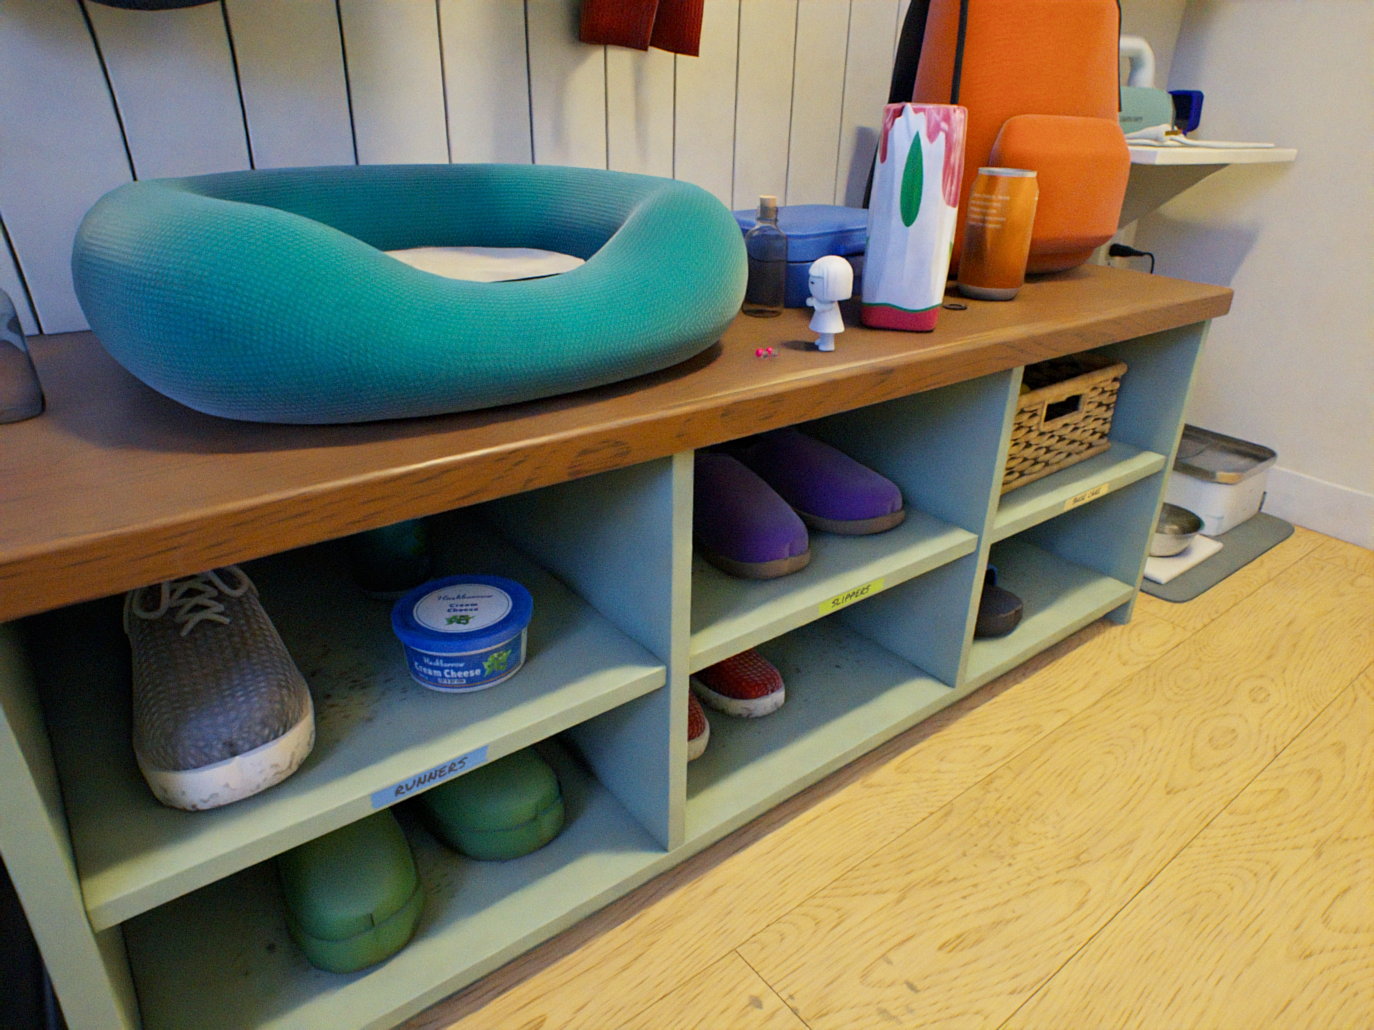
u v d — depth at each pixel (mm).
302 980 630
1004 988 713
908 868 823
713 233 621
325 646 679
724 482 833
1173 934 764
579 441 522
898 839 855
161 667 534
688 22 849
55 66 624
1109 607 1167
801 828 864
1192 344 1059
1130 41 1275
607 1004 690
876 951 741
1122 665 1137
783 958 732
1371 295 1387
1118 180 982
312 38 709
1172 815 895
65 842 467
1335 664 1154
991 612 1058
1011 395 830
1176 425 1099
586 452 528
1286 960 744
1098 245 1026
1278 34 1399
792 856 832
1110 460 1098
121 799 527
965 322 813
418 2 747
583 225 705
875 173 740
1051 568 1238
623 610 703
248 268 441
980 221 874
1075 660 1144
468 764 582
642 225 611
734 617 735
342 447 481
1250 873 828
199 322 443
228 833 506
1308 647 1189
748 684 897
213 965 638
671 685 675
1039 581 1203
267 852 511
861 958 735
